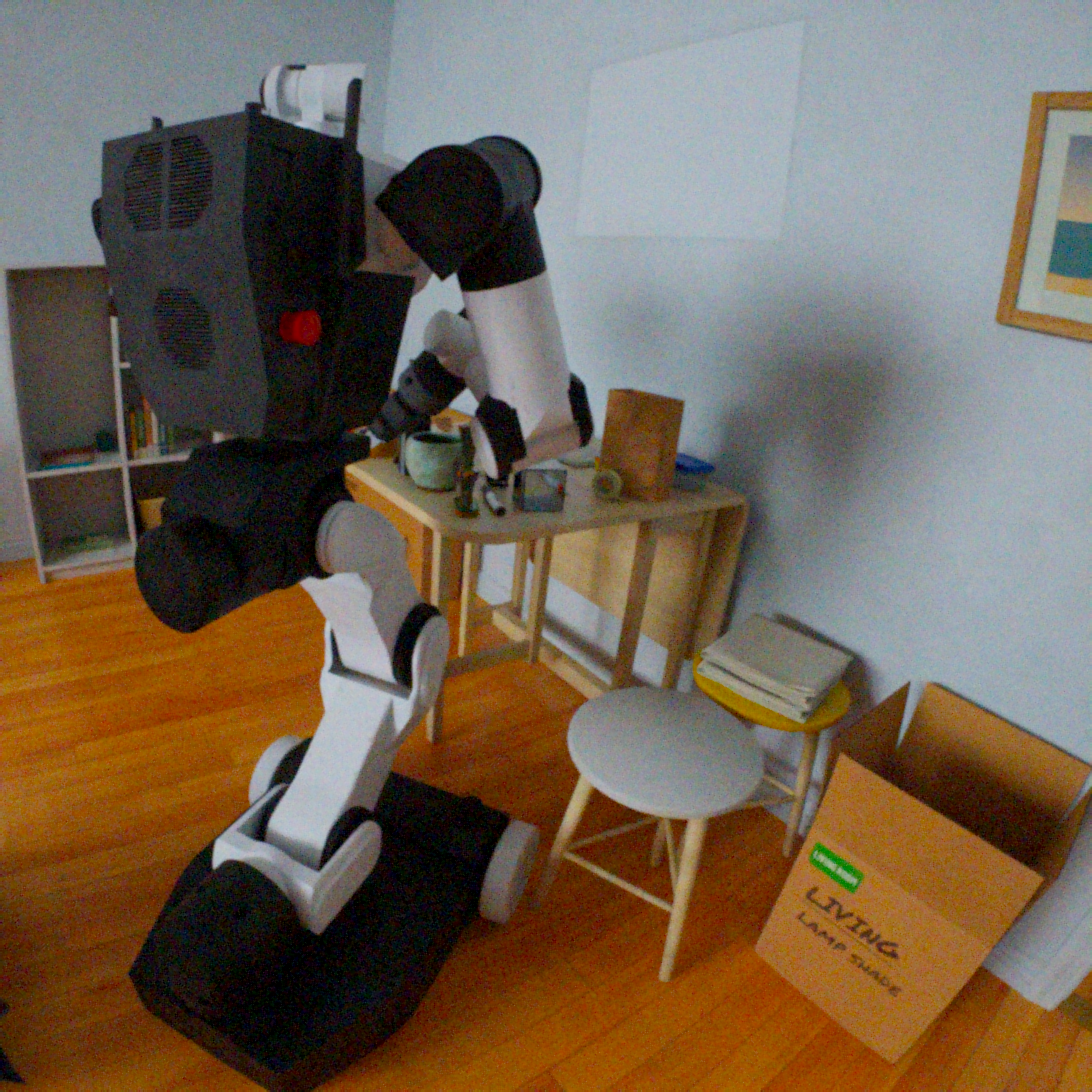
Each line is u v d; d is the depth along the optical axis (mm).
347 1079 852
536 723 1800
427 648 1020
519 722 1797
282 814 948
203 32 2028
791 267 1249
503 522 1084
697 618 1573
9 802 1249
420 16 2227
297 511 683
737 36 1194
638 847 1390
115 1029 849
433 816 1182
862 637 1268
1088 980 991
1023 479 949
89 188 2058
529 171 563
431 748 1658
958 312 987
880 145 1021
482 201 492
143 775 1418
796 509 1359
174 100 2091
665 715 1103
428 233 521
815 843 988
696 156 1374
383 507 2506
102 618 2061
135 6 1846
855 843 921
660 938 1161
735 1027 978
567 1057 924
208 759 1508
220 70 2133
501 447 687
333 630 1012
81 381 2312
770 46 1139
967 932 771
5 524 2340
